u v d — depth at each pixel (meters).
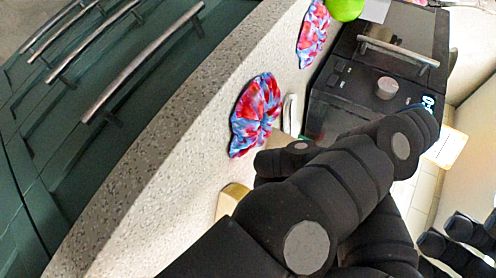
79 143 0.218
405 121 0.067
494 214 0.099
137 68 0.201
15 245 0.168
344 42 0.431
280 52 0.231
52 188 0.198
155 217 0.157
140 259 0.161
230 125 0.204
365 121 0.375
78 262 0.115
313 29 0.252
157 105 0.232
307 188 0.052
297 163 0.122
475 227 0.118
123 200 0.132
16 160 0.230
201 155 0.181
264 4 0.213
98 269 0.119
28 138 0.257
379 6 0.346
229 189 0.253
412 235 0.566
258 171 0.130
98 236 0.122
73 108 0.252
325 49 0.425
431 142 0.073
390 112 0.335
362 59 0.400
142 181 0.136
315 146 0.124
